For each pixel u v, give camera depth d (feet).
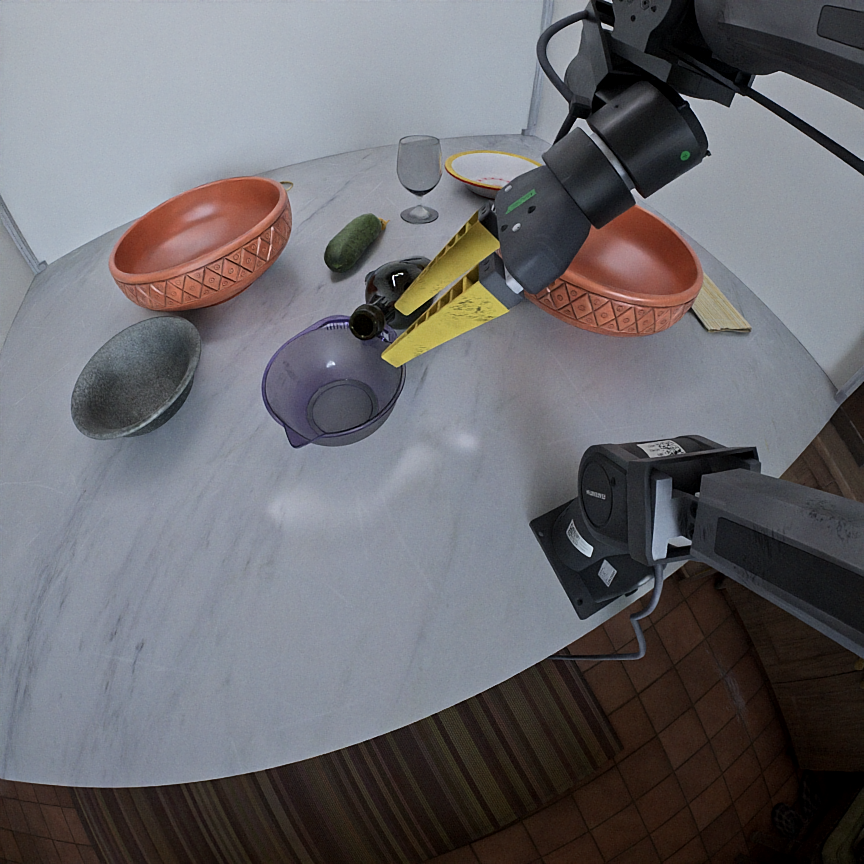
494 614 0.974
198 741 0.761
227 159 2.325
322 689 0.868
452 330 0.815
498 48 2.249
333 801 2.567
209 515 1.118
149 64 1.459
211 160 2.272
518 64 2.412
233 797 2.490
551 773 2.681
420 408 1.327
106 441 1.260
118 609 0.938
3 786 1.687
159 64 1.498
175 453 1.235
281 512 1.130
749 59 0.235
